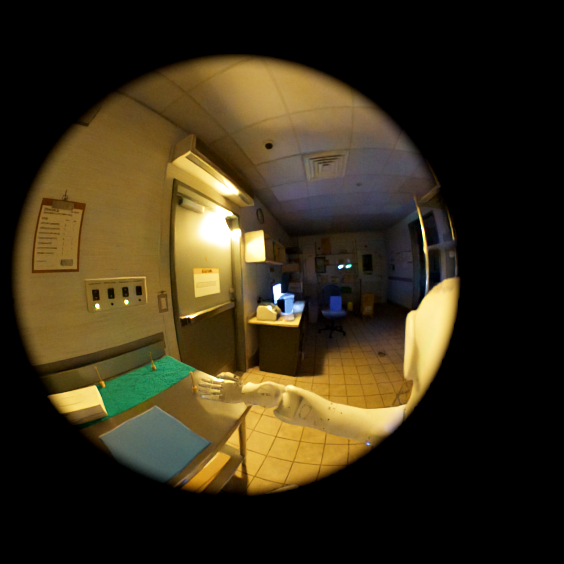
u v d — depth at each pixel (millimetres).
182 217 1126
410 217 1960
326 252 3605
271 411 1027
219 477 294
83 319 432
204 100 611
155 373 572
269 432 775
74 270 392
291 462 434
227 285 1686
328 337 2437
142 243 735
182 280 1124
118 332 580
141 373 549
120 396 359
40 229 238
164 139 763
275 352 1657
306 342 2418
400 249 2745
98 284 487
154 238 805
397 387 687
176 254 1078
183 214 1134
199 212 1273
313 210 2908
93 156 387
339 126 721
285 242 4509
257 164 1531
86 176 393
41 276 269
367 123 536
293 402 263
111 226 567
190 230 1208
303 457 452
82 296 442
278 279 3399
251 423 902
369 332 2163
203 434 272
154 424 277
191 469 142
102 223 522
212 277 1456
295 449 548
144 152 654
